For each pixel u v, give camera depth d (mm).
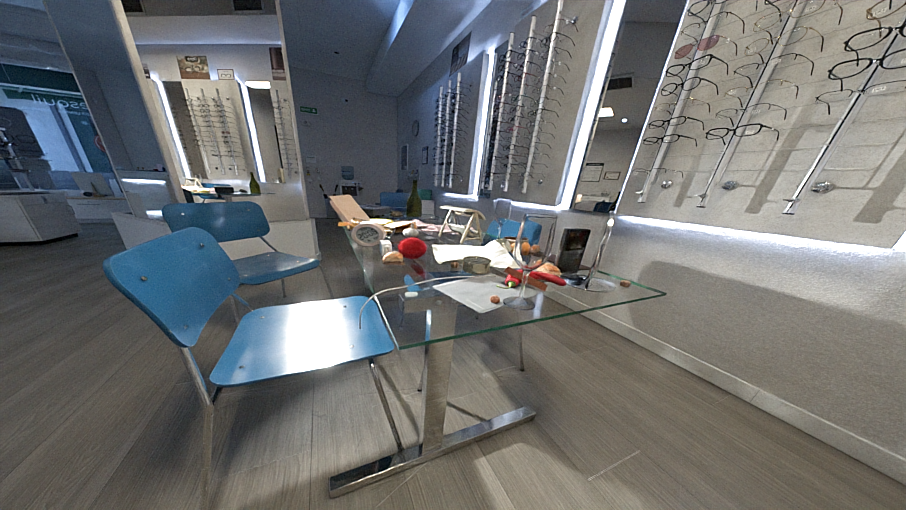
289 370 617
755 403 1057
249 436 830
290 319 846
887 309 792
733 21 954
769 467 819
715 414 1009
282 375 599
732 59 965
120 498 658
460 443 811
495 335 1465
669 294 1303
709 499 723
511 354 1306
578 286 592
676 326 1290
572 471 777
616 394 1083
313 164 4987
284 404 952
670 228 1271
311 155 4916
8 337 1234
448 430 885
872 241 754
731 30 960
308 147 4848
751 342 1061
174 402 936
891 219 725
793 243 939
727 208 1018
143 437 809
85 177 3820
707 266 1161
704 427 949
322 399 982
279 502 666
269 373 603
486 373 1164
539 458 809
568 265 685
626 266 1479
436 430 742
